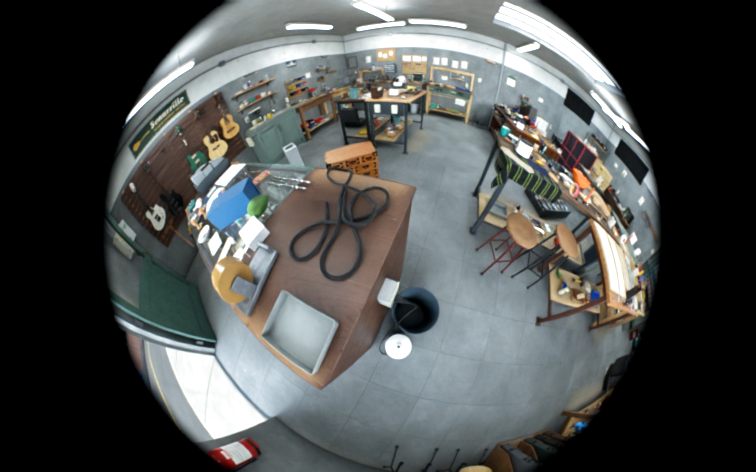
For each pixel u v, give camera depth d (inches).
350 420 25.81
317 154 98.88
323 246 15.56
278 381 31.45
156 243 26.31
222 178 28.87
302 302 11.47
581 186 24.67
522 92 73.73
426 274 51.00
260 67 49.22
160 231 28.94
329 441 19.60
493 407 22.33
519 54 40.86
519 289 43.70
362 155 60.20
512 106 93.23
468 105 118.67
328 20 39.20
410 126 116.76
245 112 63.57
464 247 55.14
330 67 100.45
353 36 83.56
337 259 14.73
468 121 132.56
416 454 15.95
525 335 34.15
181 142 28.79
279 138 89.56
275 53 49.53
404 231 22.27
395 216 17.02
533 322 35.78
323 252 14.71
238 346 36.12
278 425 18.91
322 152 99.66
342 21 46.02
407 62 102.94
